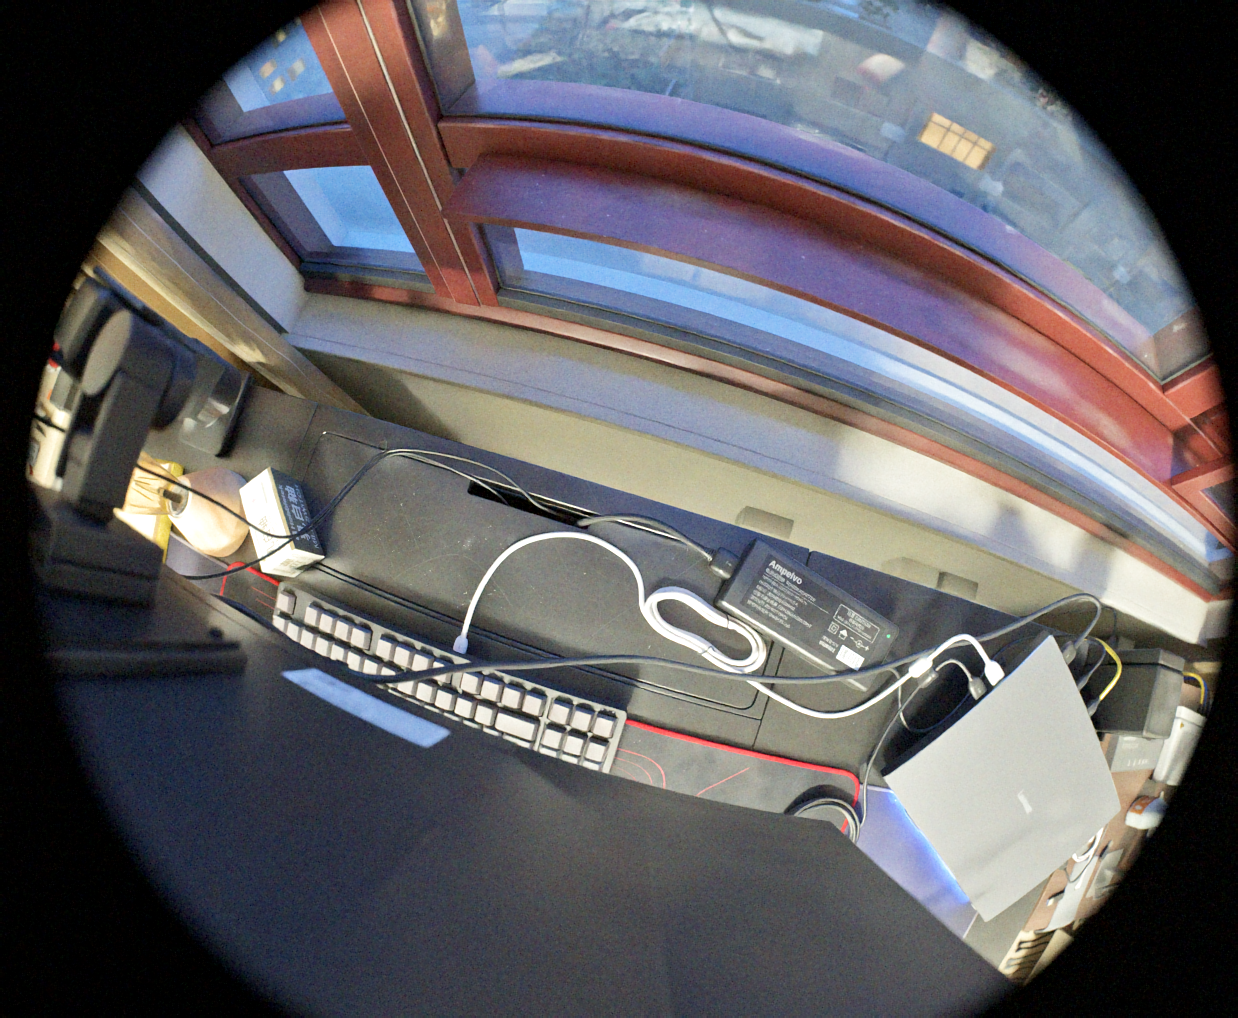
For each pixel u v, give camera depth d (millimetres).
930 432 608
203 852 60
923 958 121
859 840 470
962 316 347
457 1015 59
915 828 471
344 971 53
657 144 333
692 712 499
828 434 671
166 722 95
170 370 134
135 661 103
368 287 661
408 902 84
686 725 497
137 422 123
